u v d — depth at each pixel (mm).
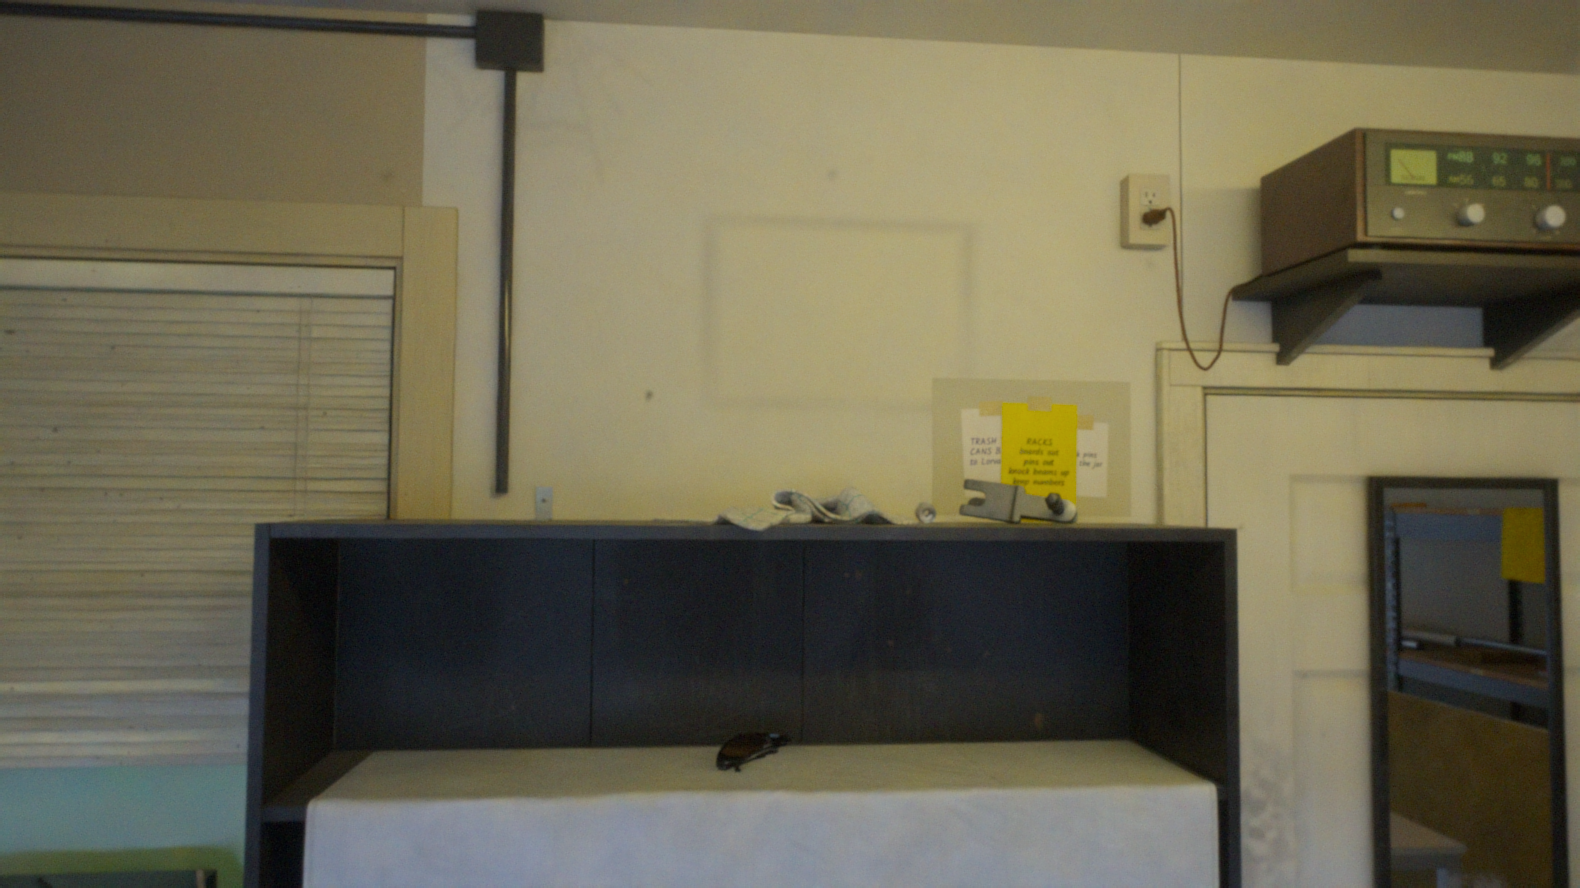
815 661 1815
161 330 1776
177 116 1775
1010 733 1844
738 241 1863
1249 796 1912
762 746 1616
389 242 1784
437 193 1813
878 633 1828
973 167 1914
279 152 1789
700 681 1793
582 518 1813
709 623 1799
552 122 1839
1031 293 1915
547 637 1770
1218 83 1971
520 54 1799
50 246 1732
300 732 1562
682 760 1675
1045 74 1937
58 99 1756
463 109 1825
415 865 1423
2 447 1742
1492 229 1657
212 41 1787
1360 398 1971
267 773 1429
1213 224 1957
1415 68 2014
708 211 1860
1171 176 1953
